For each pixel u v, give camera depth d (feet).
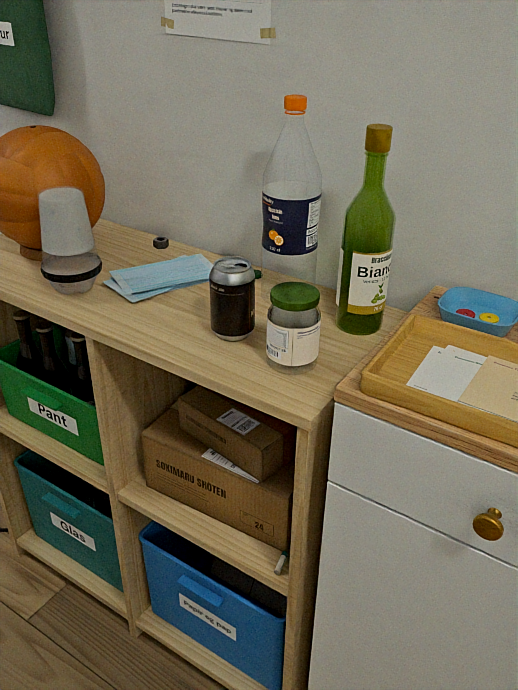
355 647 3.219
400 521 2.660
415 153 3.117
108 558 4.633
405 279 3.448
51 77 4.081
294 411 2.720
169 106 3.827
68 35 4.026
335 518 2.878
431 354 2.698
